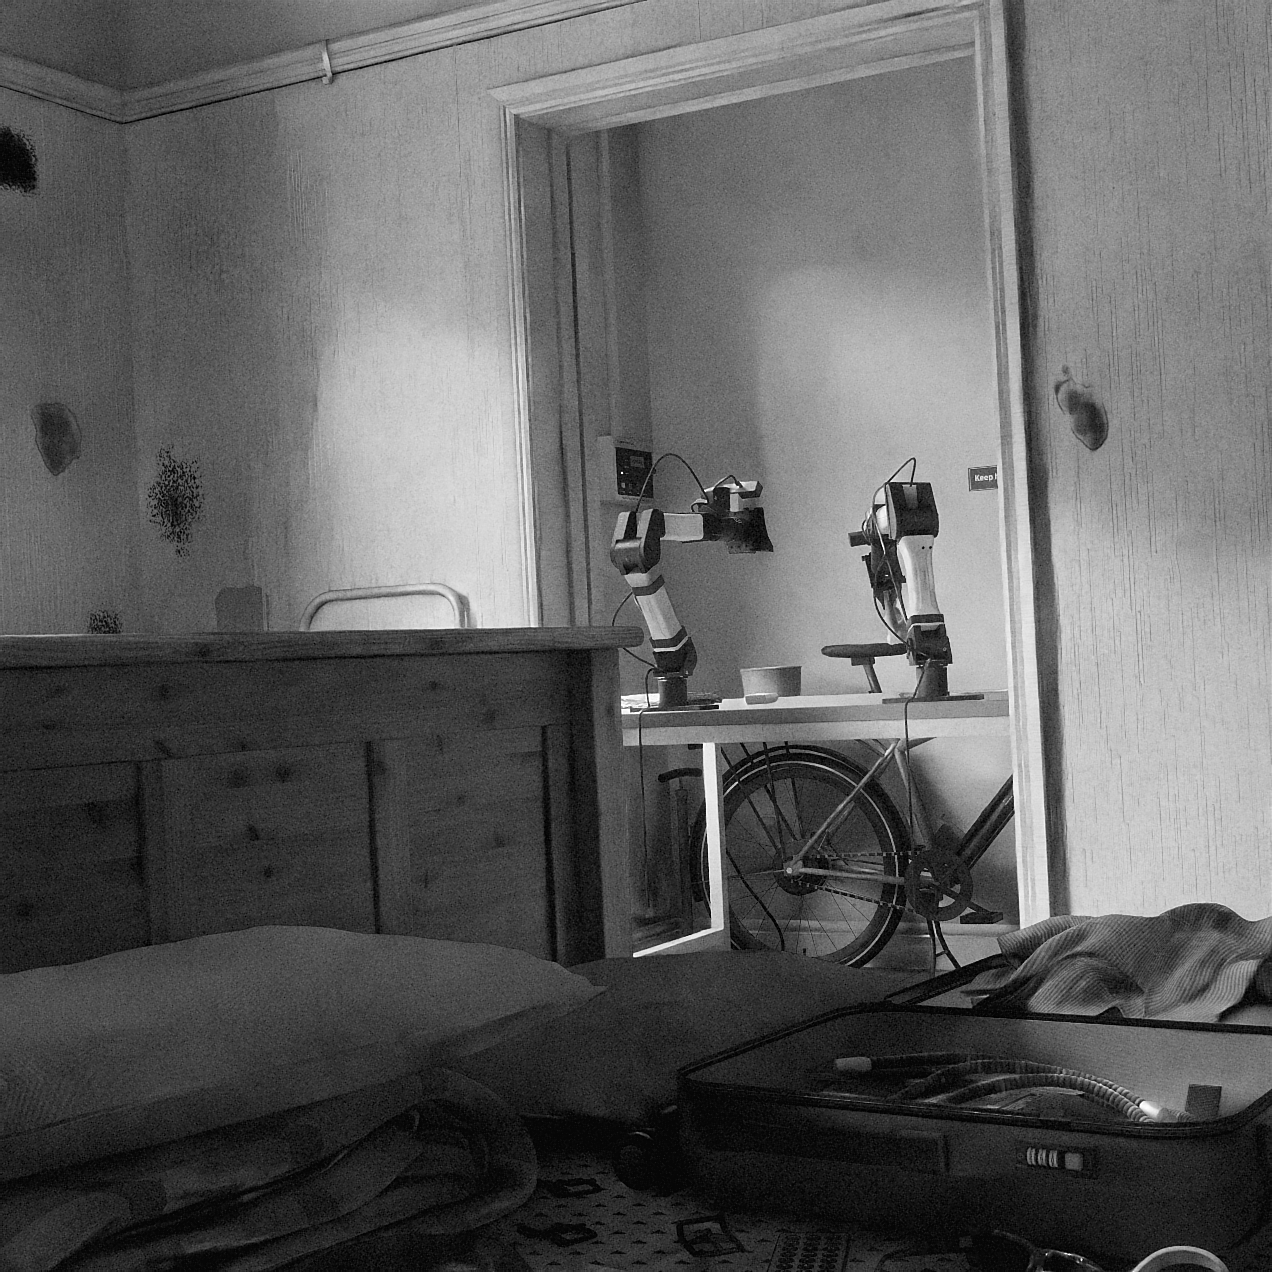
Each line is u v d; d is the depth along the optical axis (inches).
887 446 230.73
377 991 59.73
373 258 151.87
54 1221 50.75
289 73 155.09
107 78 163.00
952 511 226.94
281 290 156.26
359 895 89.79
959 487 226.50
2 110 152.52
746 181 239.22
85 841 76.67
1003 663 224.19
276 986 58.12
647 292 246.01
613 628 103.48
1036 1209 56.71
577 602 148.31
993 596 224.67
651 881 239.85
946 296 227.02
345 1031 57.84
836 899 234.49
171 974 57.73
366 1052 58.25
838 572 233.91
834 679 234.31
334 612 154.05
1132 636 123.72
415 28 148.66
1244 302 120.18
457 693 95.93
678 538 167.26
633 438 241.48
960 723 152.10
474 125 147.23
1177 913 79.45
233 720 83.18
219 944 67.41
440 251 148.84
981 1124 57.68
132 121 163.65
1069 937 77.78
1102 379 124.47
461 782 96.41
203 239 160.10
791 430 236.67
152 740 79.34
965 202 225.79
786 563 237.18
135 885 78.68
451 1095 62.76
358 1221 58.59
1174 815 122.57
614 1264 59.21
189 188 160.76
